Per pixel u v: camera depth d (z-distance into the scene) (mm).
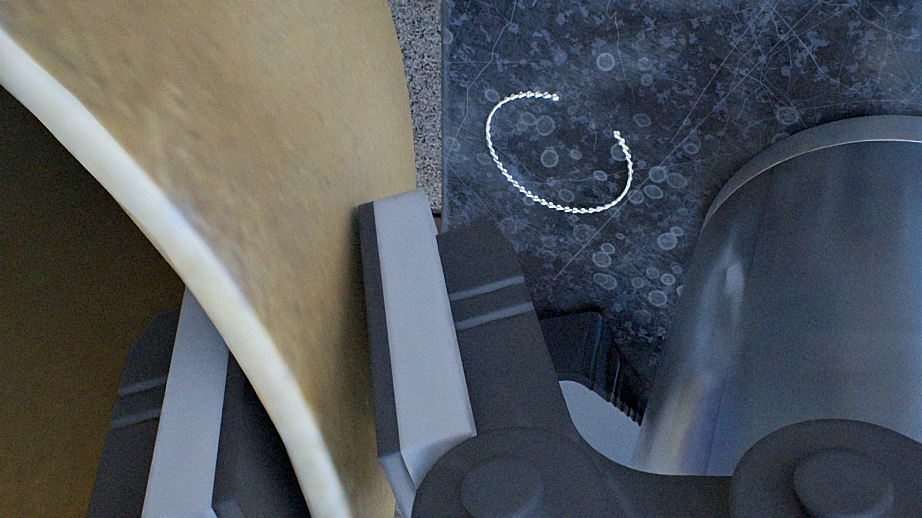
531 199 374
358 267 91
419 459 65
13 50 58
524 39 334
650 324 389
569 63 333
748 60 310
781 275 249
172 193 63
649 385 409
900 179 268
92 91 62
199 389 74
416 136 1511
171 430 71
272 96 86
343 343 81
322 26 110
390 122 125
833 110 310
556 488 57
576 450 59
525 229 384
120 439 78
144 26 72
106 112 62
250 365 69
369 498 83
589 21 322
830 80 304
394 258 83
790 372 216
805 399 207
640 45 320
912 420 195
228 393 73
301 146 86
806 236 259
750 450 56
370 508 83
